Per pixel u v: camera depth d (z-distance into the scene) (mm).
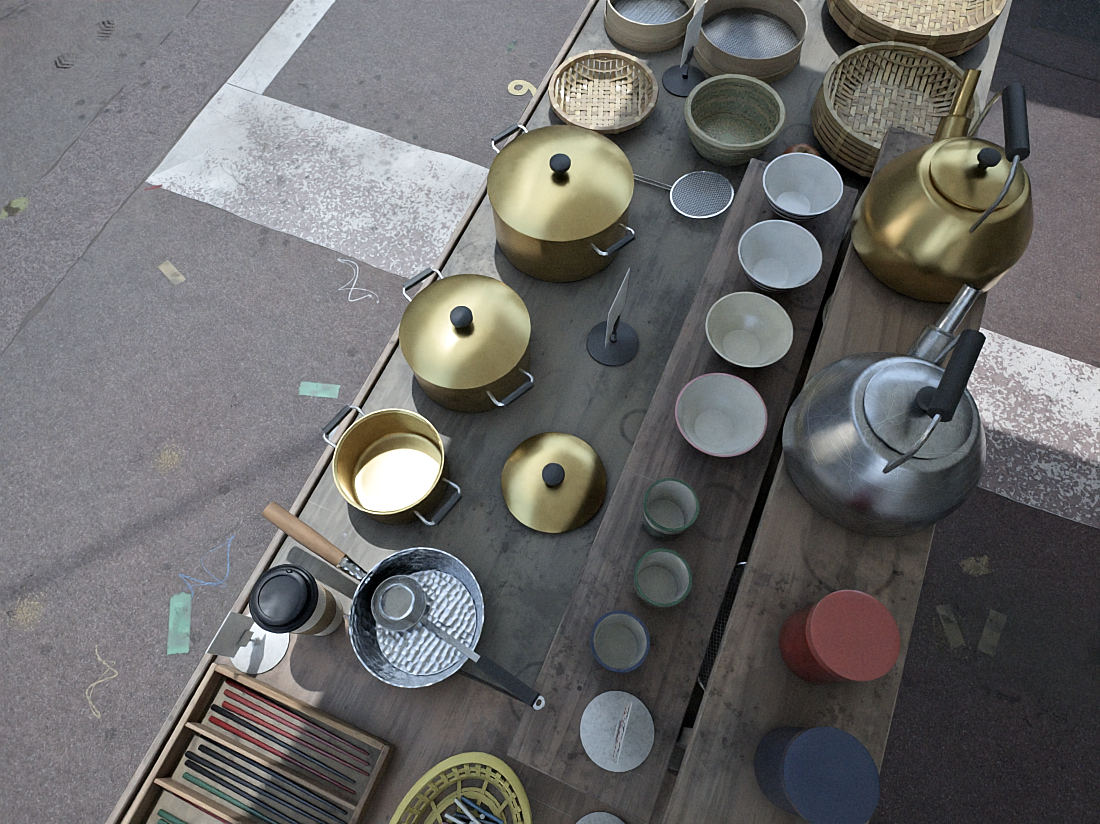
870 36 1354
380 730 945
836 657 618
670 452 952
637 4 1470
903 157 864
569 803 905
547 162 1136
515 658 977
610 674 843
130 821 877
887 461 682
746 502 922
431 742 938
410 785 918
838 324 876
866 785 579
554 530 1037
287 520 953
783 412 971
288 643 993
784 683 714
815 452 733
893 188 843
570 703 832
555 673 845
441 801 907
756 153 1269
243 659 979
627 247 1244
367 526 1056
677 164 1315
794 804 576
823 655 620
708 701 709
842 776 581
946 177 797
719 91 1328
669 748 810
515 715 948
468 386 1026
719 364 1003
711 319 976
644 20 1469
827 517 772
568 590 1012
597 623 790
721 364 1003
